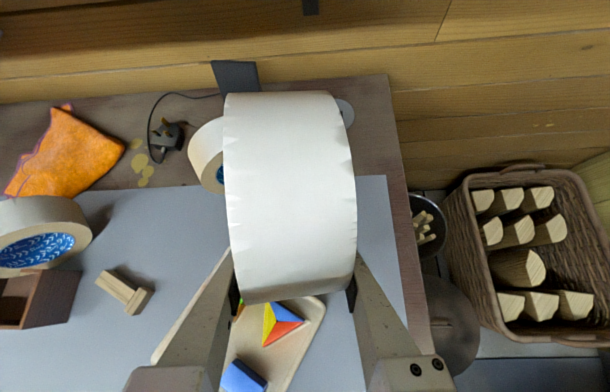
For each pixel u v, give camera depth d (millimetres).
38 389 354
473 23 411
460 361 717
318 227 103
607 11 400
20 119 528
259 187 99
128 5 368
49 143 485
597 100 606
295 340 342
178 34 413
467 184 865
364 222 402
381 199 413
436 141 763
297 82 510
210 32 411
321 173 103
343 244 108
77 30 401
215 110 500
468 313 756
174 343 92
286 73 497
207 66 475
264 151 102
